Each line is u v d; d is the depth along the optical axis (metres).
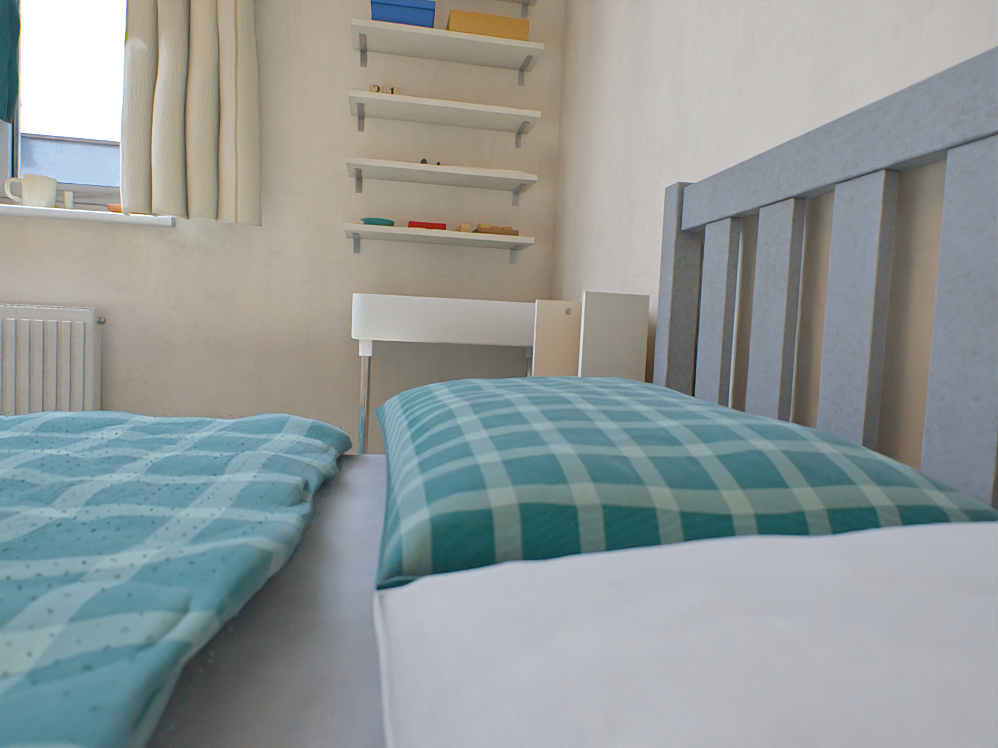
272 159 1.852
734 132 0.988
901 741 0.108
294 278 1.884
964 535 0.230
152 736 0.286
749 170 0.844
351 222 1.904
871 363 0.634
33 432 0.778
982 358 0.514
